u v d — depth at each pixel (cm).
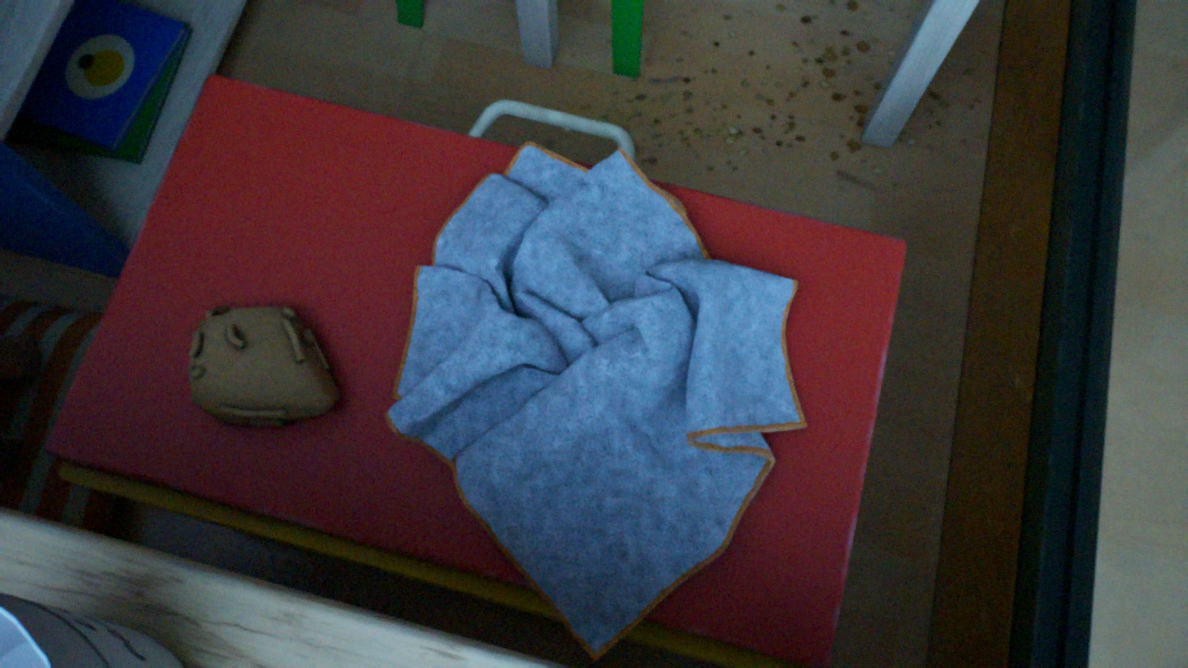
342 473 64.7
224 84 73.5
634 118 113.2
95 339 67.5
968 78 114.8
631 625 61.5
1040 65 97.7
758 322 65.8
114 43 105.2
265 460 64.9
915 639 95.8
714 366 61.5
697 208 70.5
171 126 105.0
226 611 37.0
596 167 69.0
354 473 64.7
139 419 65.7
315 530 65.5
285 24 117.0
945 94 114.2
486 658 36.5
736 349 64.3
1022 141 98.2
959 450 96.8
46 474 92.7
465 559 63.0
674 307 61.1
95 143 102.3
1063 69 90.9
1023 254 90.8
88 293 106.6
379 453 65.1
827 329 67.7
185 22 107.5
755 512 63.9
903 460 101.2
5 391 95.0
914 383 103.7
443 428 64.6
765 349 66.2
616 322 62.2
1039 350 82.6
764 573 62.7
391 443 65.3
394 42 116.2
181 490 64.5
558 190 70.3
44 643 25.7
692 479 63.7
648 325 59.9
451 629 96.1
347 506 64.0
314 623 36.9
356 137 72.2
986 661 78.9
